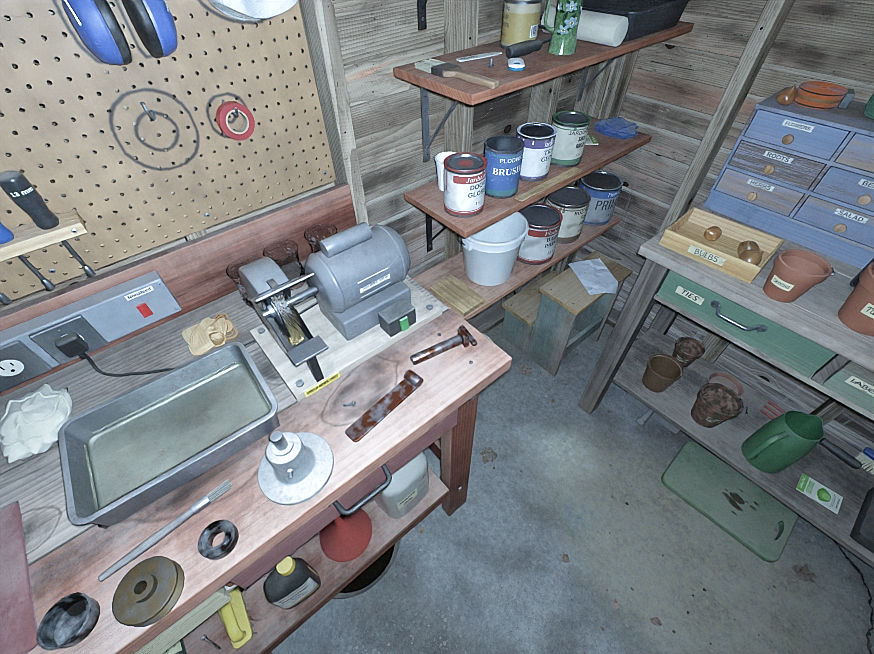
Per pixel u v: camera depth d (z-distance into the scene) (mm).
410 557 1373
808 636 1204
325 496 633
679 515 1444
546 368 1880
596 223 1600
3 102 568
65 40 572
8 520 609
